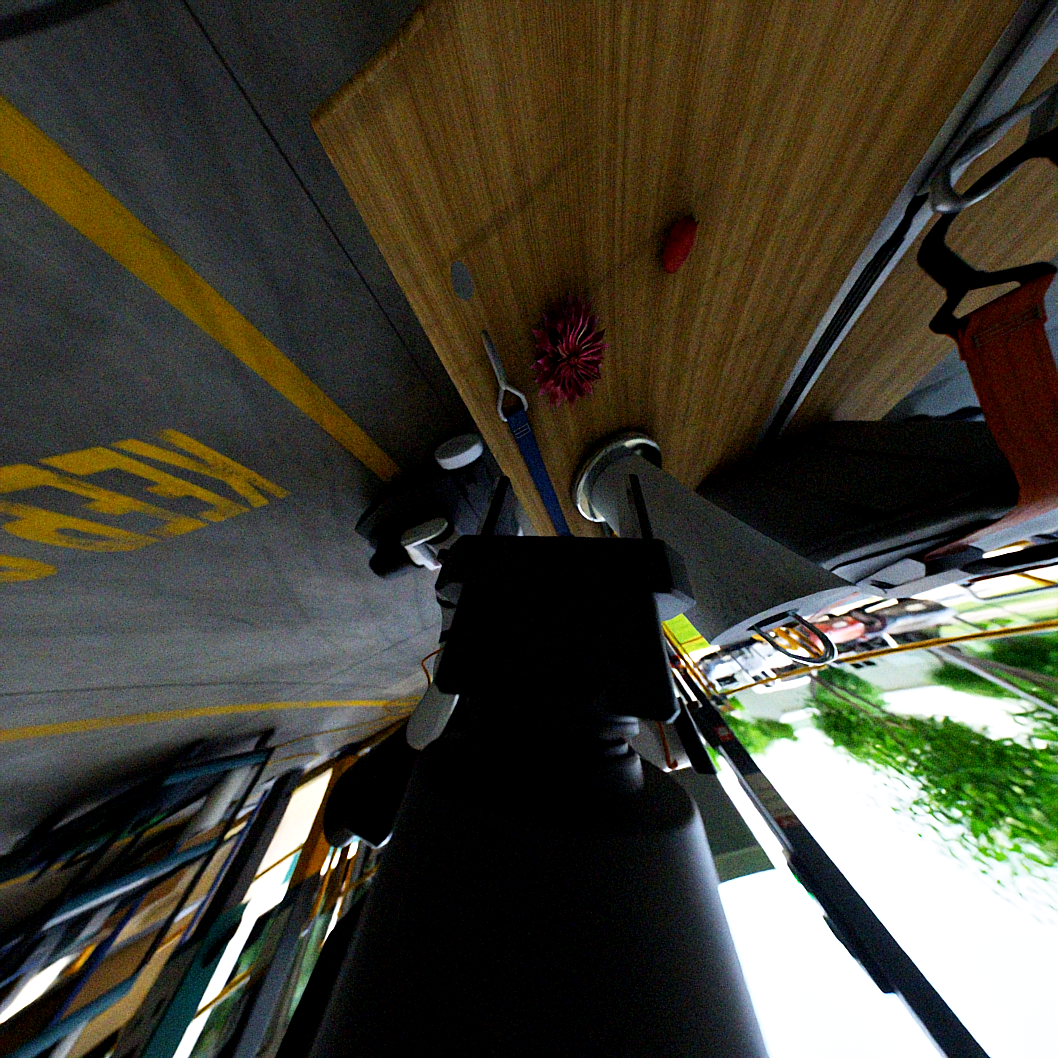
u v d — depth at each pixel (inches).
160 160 23.96
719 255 10.34
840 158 10.20
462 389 10.23
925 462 14.88
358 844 114.70
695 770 15.92
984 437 14.89
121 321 27.64
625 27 7.44
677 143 8.52
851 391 17.59
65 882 110.24
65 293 26.74
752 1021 2.04
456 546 4.19
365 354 30.81
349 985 2.06
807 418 18.05
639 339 11.08
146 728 68.69
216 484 36.49
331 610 58.86
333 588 54.31
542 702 2.63
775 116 9.05
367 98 6.87
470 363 9.75
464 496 39.80
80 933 74.67
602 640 3.13
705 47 7.99
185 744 78.67
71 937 75.11
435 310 8.66
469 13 6.80
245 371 30.12
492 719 2.68
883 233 12.08
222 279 26.69
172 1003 95.06
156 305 27.23
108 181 24.28
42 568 40.05
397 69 6.82
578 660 3.03
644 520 4.57
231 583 47.25
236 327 28.27
